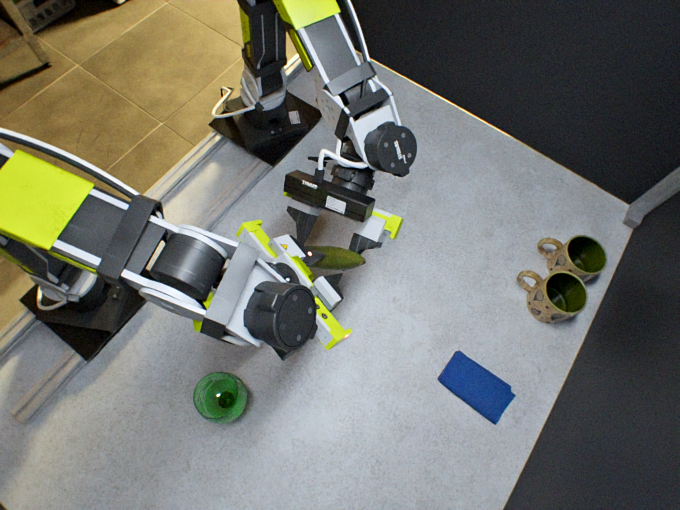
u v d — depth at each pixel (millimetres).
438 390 774
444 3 864
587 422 632
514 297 855
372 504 694
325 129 1001
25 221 349
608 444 552
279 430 733
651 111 776
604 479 516
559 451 654
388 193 938
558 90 859
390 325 819
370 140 552
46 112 1920
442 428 748
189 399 746
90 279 700
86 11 2201
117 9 2217
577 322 840
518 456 735
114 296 753
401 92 1060
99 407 732
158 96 1988
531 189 963
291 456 718
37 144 358
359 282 851
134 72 2041
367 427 743
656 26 670
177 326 796
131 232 361
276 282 402
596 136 884
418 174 963
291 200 639
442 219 919
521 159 996
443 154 989
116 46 2107
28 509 663
